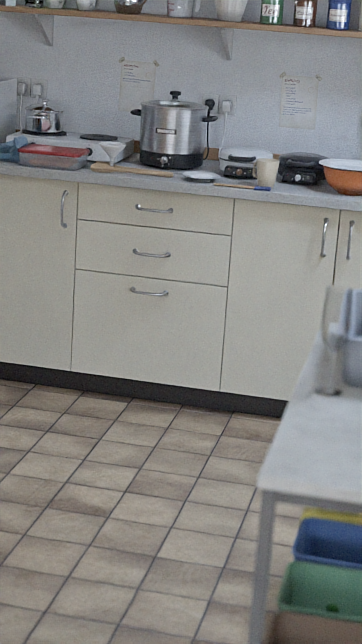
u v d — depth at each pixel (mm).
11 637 3099
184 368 4698
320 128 4918
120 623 3204
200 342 4656
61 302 4741
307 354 4573
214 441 4470
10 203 4680
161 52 4981
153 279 4631
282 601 2456
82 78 5084
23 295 4769
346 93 4858
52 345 4797
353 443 2205
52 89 5125
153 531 3733
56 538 3646
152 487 4045
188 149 4706
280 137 4964
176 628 3194
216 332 4630
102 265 4662
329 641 2366
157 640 3131
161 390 4820
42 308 4765
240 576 3490
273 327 4575
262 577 2096
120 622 3209
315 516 2808
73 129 5151
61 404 4737
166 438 4469
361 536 2772
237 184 4509
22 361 4845
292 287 4517
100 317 4721
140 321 4688
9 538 3626
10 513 3789
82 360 4785
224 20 4720
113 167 4567
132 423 4591
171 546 3644
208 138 4997
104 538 3667
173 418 4674
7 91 4996
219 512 3891
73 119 5139
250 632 2130
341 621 2353
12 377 4952
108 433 4480
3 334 4833
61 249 4683
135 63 5016
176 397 4813
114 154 4581
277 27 4613
